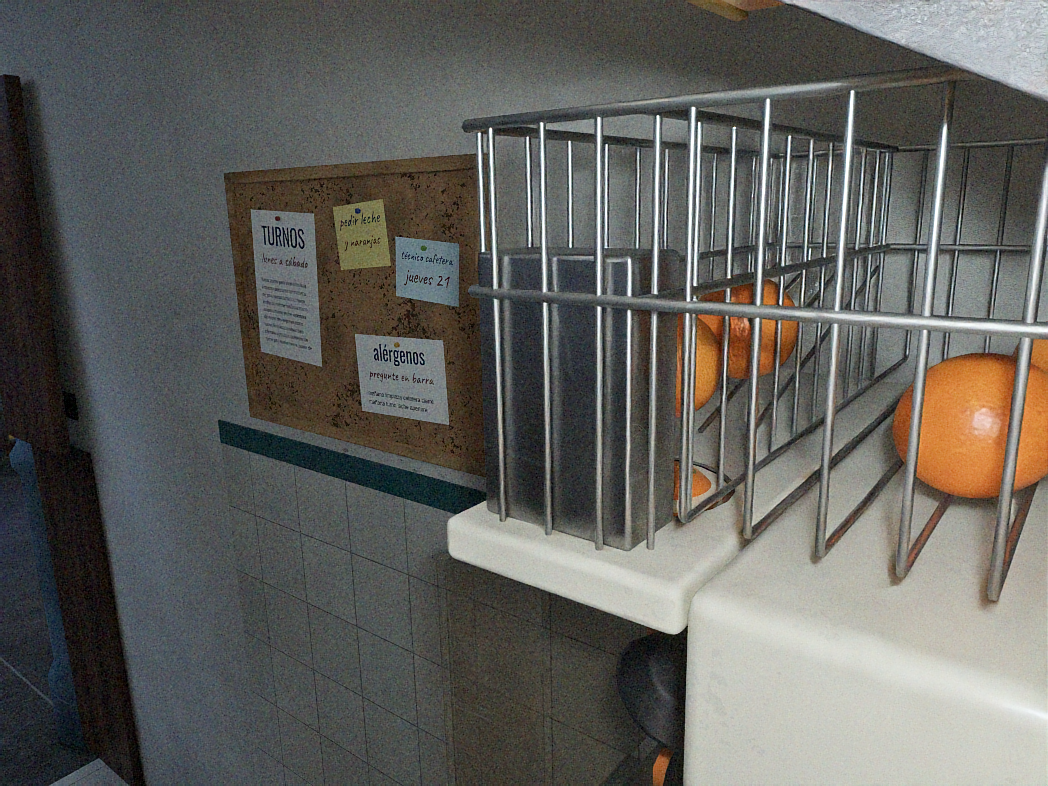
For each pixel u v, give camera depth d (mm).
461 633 1258
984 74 150
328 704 1554
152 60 1493
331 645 1504
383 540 1337
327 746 1589
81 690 2384
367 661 1439
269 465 1514
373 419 1276
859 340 789
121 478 1962
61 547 2245
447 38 1039
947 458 332
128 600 2089
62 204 1860
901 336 763
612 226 940
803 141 784
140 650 2106
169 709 2064
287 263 1335
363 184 1179
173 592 1905
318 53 1201
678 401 470
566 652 1122
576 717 1135
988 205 697
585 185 952
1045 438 318
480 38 1006
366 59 1140
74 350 1984
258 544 1600
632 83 887
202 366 1605
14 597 3438
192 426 1681
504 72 993
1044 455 320
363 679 1459
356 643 1450
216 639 1812
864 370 792
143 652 2096
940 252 728
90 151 1720
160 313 1670
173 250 1585
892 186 742
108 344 1856
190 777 2067
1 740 2502
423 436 1208
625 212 925
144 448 1847
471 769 1312
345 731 1535
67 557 2231
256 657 1701
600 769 1126
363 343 1252
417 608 1316
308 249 1292
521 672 1189
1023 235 685
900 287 755
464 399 1137
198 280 1548
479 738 1282
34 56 1797
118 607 2142
